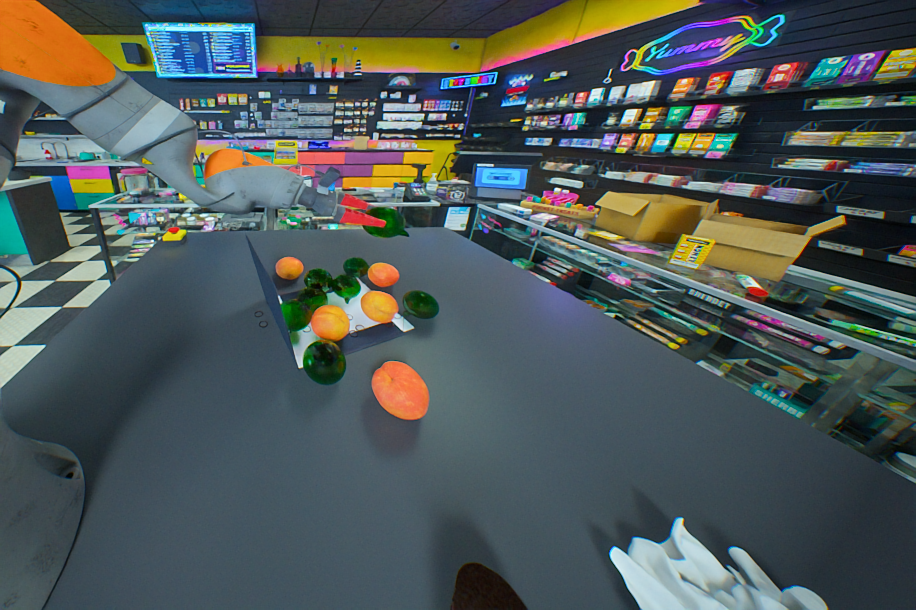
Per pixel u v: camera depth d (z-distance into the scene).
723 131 1.571
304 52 3.398
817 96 1.295
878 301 0.524
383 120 3.592
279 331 0.571
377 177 3.523
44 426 0.386
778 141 1.389
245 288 0.728
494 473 0.333
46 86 0.281
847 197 1.220
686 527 0.287
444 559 0.266
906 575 0.256
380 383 0.402
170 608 0.238
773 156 1.404
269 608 0.238
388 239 1.065
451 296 0.693
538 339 0.549
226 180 0.444
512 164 1.438
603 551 0.271
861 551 0.271
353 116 3.675
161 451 0.355
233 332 0.568
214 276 0.789
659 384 0.451
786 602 0.224
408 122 3.623
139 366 0.485
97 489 0.317
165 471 0.334
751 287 0.569
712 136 1.505
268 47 3.369
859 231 1.198
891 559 0.266
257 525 0.288
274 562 0.264
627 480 0.326
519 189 1.322
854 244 1.205
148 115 0.351
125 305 0.656
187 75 3.166
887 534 0.282
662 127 1.700
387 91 3.560
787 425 0.388
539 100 2.522
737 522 0.291
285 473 0.333
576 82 2.340
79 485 0.312
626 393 0.435
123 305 0.656
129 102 0.335
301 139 3.749
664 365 0.488
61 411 0.406
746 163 1.485
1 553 0.226
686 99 1.598
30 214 2.041
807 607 0.215
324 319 0.526
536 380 0.458
